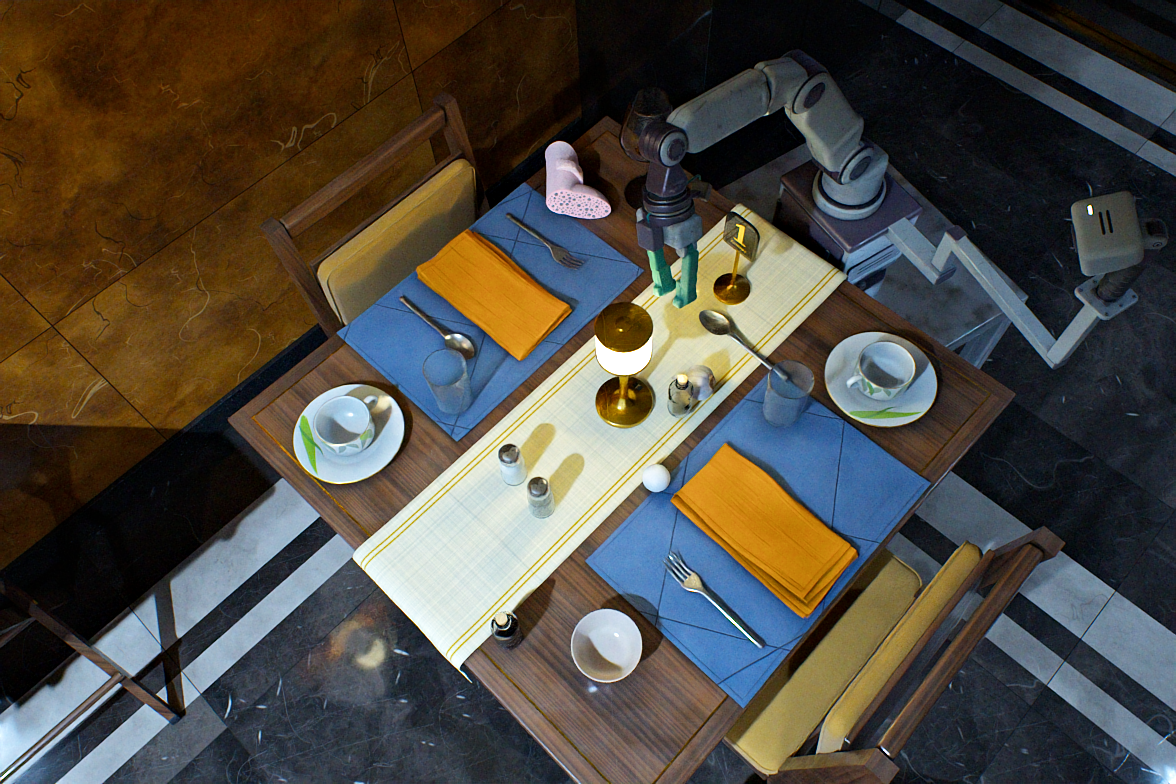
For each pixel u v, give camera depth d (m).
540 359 1.583
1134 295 1.295
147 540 2.253
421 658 2.102
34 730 2.058
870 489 1.456
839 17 2.574
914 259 1.650
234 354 2.251
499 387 1.560
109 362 1.981
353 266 1.671
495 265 1.646
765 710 1.572
